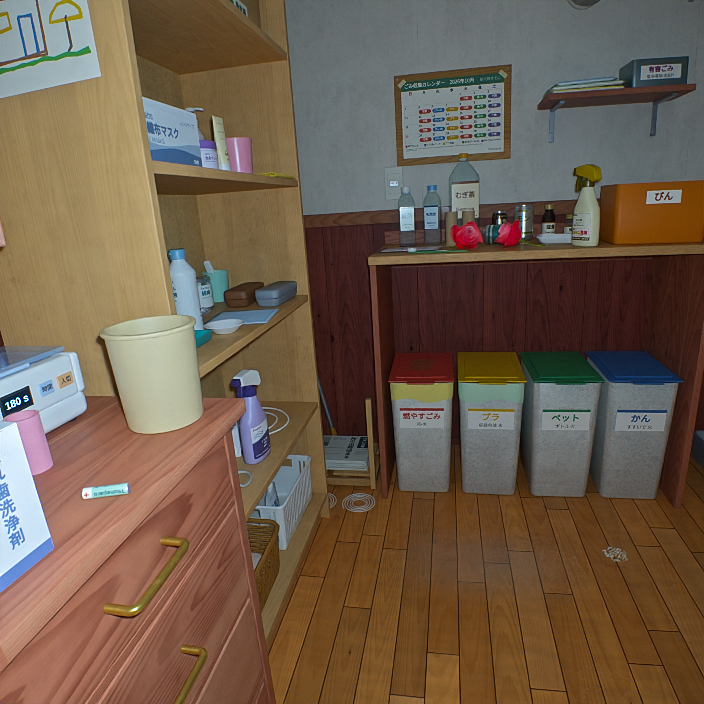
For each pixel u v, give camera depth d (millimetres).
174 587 542
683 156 1633
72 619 387
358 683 1057
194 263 1388
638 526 1495
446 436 1677
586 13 1559
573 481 1648
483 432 1646
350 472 1811
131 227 680
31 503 361
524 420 1792
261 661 793
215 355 863
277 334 1483
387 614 1239
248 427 1135
